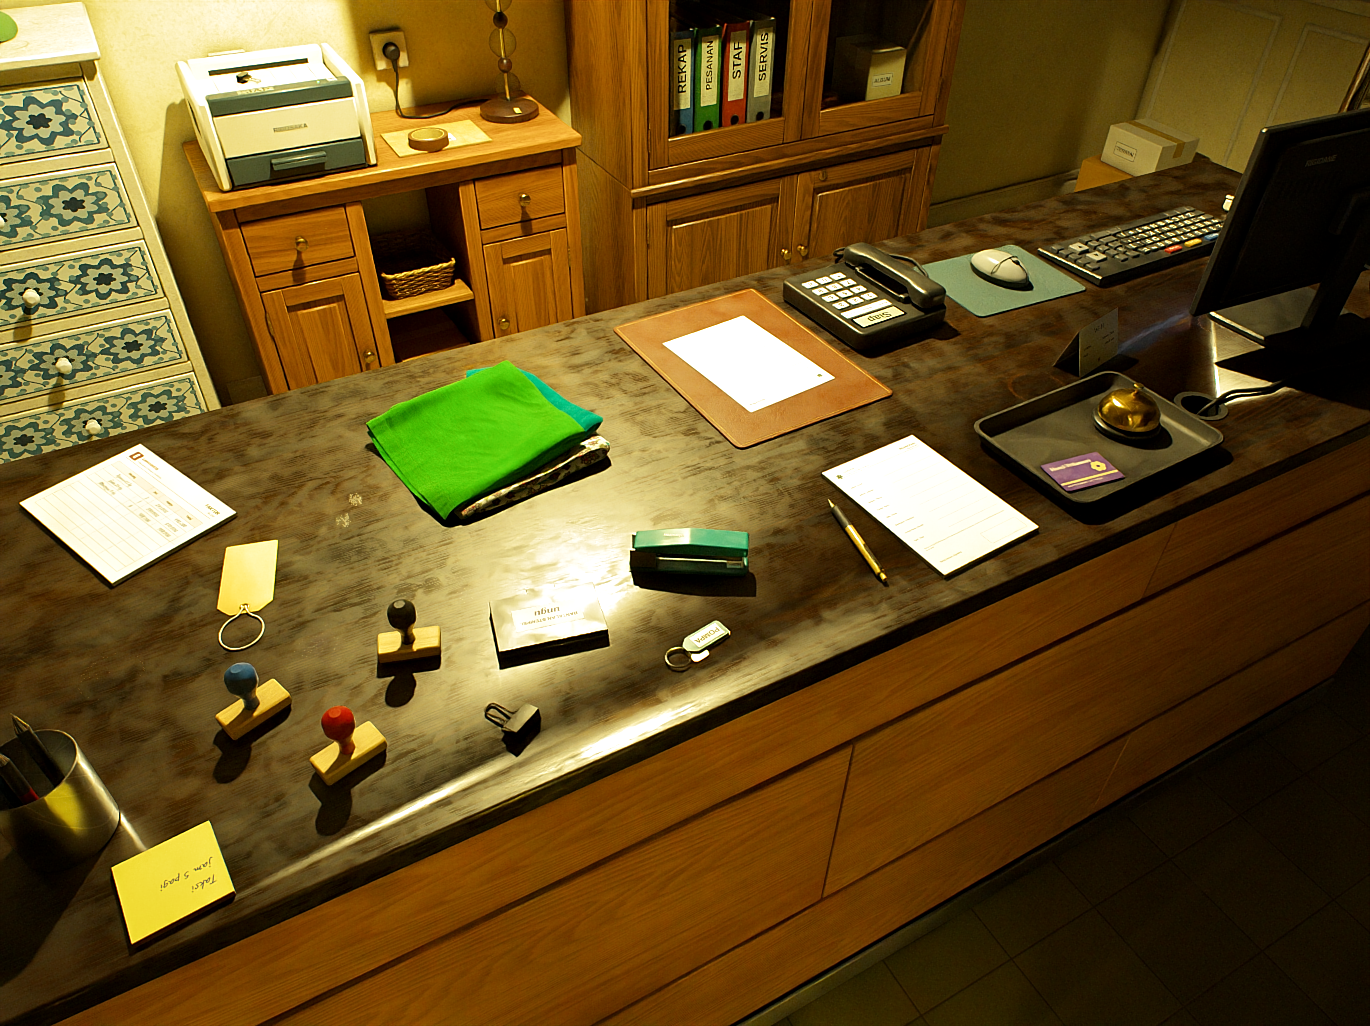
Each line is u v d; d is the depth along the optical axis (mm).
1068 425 1265
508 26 2640
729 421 1264
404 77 2588
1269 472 1215
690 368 1361
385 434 1214
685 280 2911
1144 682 1521
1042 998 1641
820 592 1033
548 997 1153
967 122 3635
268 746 879
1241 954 1701
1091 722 1511
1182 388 1338
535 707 895
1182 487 1173
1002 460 1211
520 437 1191
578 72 2723
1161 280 1580
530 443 1166
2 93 1876
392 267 2715
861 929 1559
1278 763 2003
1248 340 1438
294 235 2298
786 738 1063
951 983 1659
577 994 1187
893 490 1155
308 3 2382
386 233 2812
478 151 2389
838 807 1237
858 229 3126
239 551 1072
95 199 2056
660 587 1037
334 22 2433
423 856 824
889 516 1119
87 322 2191
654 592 1031
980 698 1252
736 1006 1487
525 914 1012
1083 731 1518
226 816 824
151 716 903
